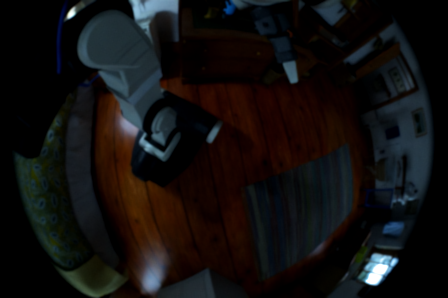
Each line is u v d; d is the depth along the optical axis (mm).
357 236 1058
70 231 252
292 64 251
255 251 967
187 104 908
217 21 419
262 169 1140
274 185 1130
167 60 1149
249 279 871
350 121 1734
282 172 1177
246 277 874
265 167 1150
